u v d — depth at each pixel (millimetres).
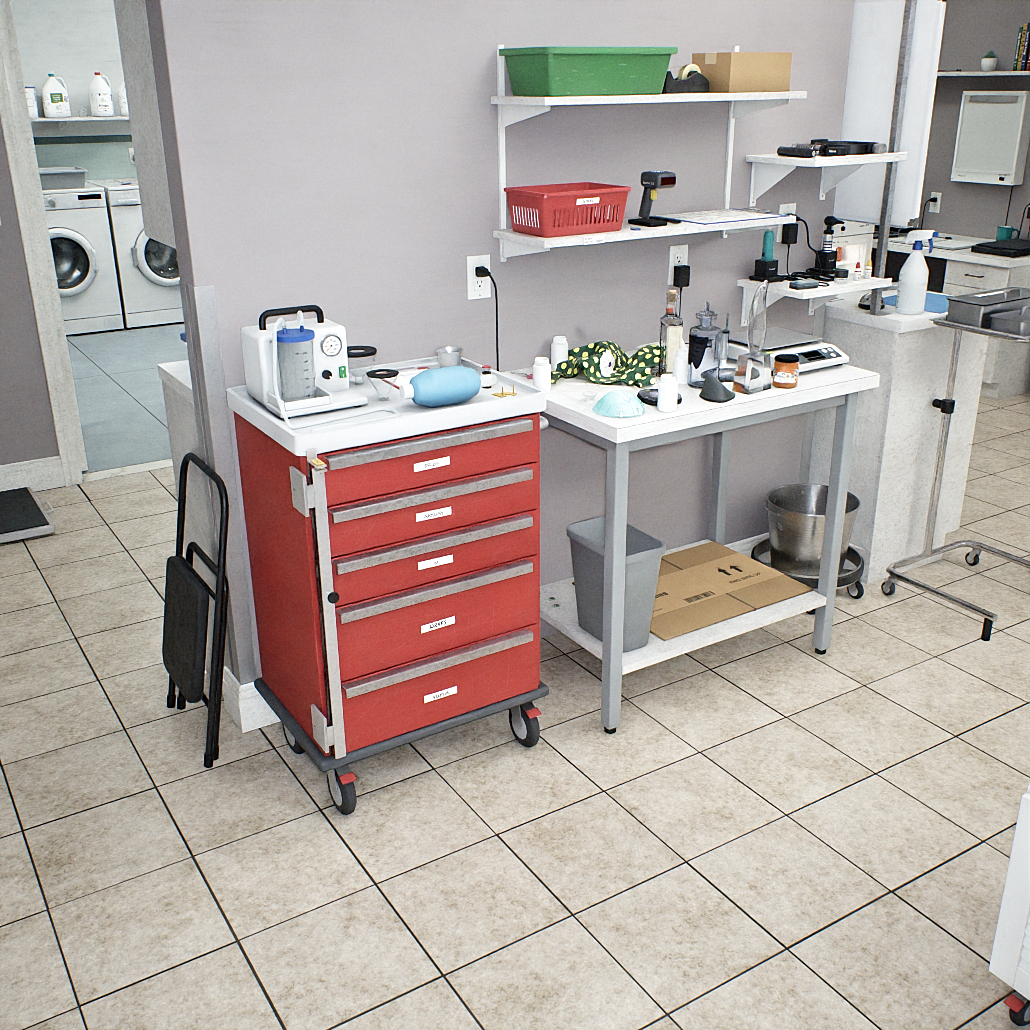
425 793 2708
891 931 2262
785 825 2581
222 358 2622
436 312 2892
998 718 3001
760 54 2922
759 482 3765
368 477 2362
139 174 2760
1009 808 2636
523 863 2466
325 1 2493
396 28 2599
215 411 2652
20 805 2681
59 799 2701
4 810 2663
